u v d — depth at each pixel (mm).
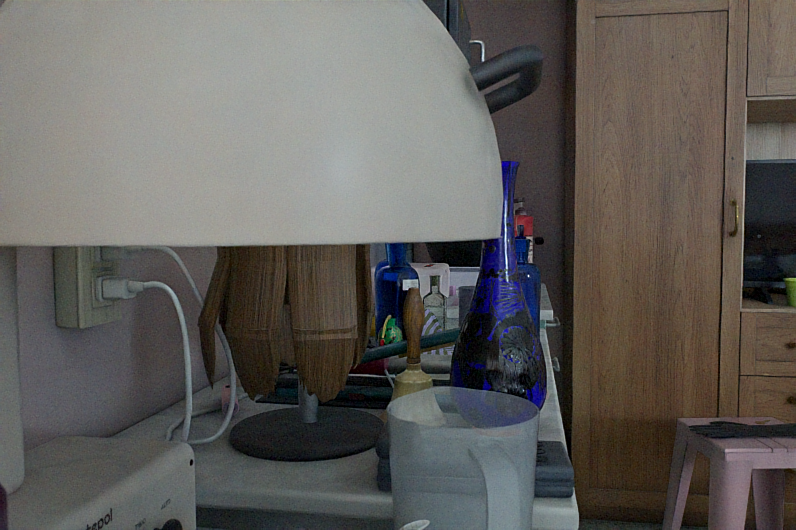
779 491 1963
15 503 451
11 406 458
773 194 2369
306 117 272
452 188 313
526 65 335
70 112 265
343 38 288
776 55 2139
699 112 2187
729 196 2179
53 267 705
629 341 2265
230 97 264
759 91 2146
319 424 770
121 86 263
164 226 262
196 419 855
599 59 2228
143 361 873
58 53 272
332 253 688
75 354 741
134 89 262
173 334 947
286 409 850
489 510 597
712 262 2207
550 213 2848
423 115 302
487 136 351
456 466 615
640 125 2219
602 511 2363
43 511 438
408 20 321
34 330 679
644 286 2247
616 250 2255
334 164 275
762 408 2208
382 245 2324
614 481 2300
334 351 686
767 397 2203
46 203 266
